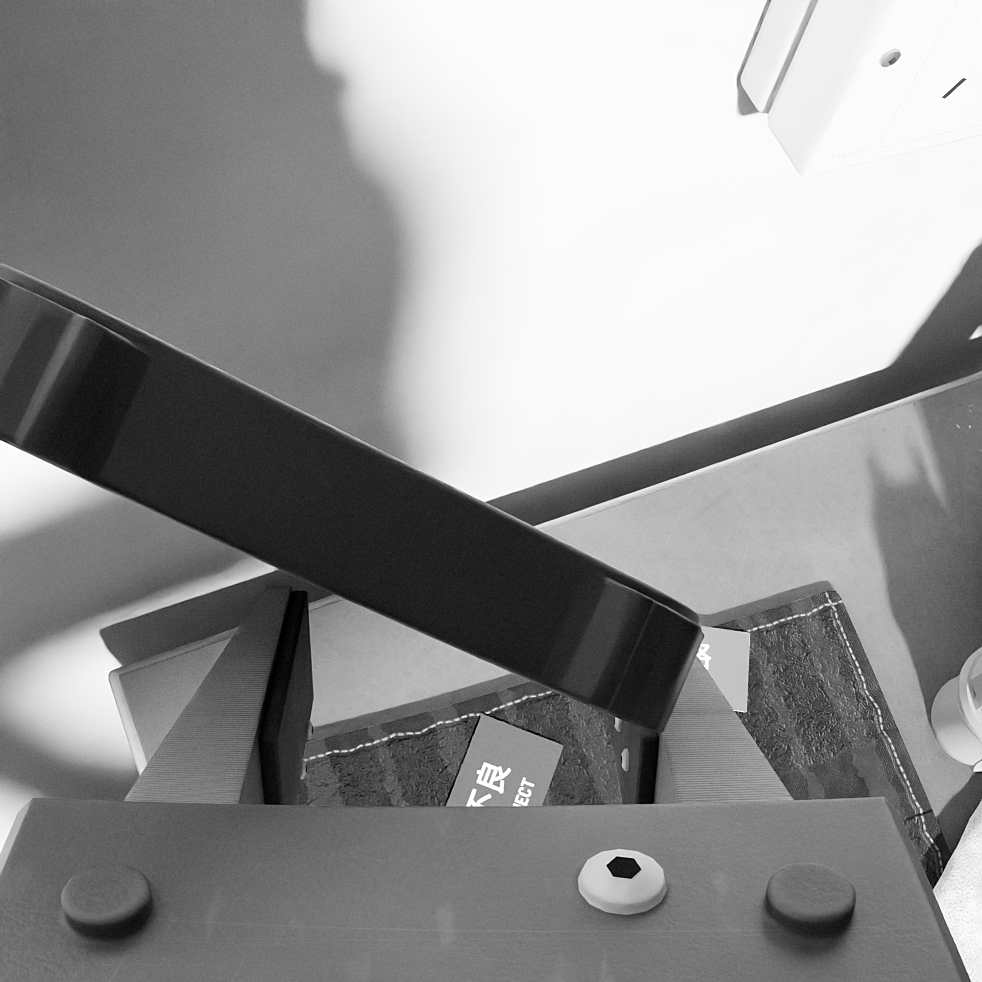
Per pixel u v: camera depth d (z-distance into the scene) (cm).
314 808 9.4
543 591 11.6
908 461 52.4
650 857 8.9
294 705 15.1
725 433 55.3
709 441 55.3
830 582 49.6
